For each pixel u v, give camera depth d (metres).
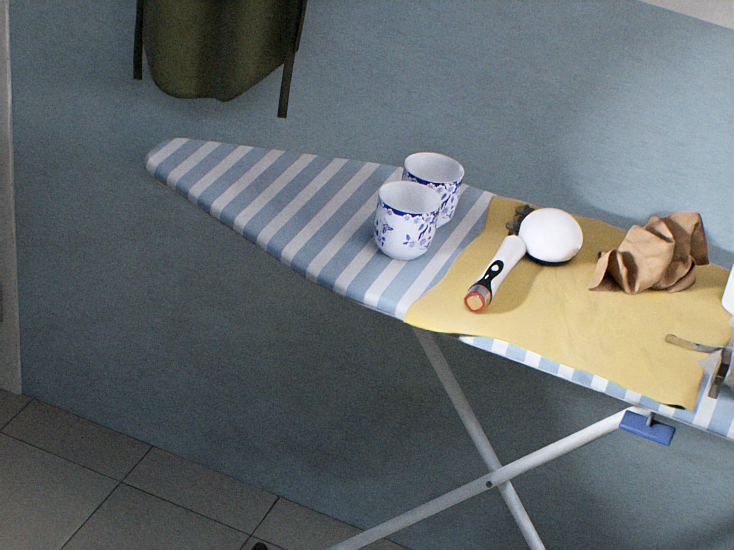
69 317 2.695
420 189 1.768
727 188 1.938
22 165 2.501
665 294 1.789
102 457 2.776
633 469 2.325
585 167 2.018
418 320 1.678
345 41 2.061
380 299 1.703
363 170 1.942
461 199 1.912
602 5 1.851
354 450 2.583
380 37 2.032
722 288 1.819
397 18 2.000
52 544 2.577
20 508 2.639
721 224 1.977
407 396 2.446
